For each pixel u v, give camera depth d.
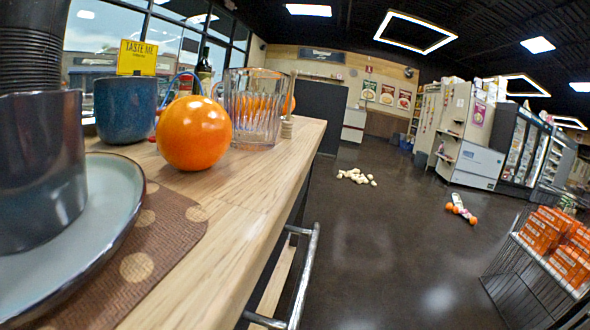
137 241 0.056
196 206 0.094
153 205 0.083
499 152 2.091
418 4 3.013
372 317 0.603
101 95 0.118
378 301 0.694
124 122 0.143
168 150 0.108
